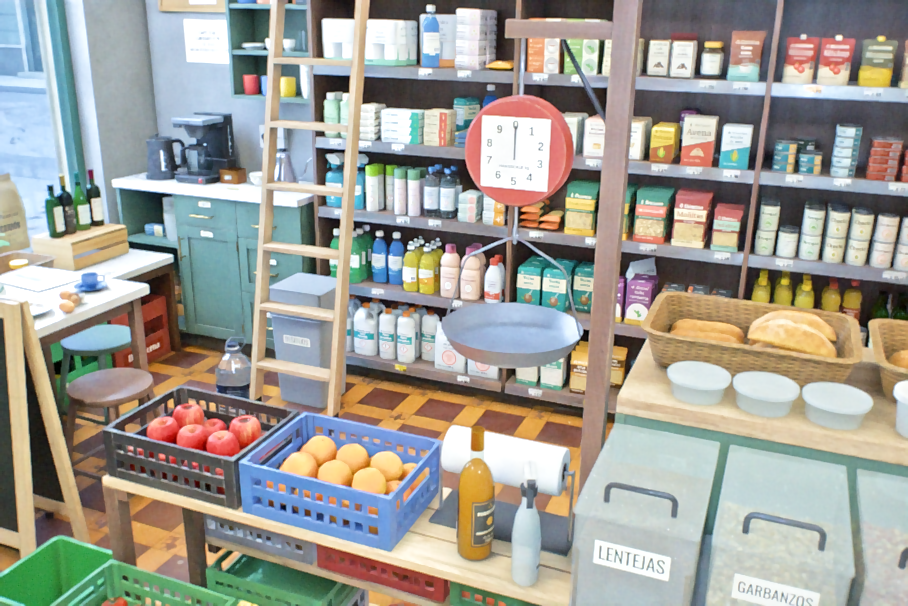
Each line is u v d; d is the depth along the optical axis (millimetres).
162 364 4405
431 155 3767
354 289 4146
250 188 4280
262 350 3728
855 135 3127
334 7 3973
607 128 1435
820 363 1551
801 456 1472
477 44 3565
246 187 4303
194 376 4267
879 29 3278
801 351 1626
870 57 3041
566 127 1482
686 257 3469
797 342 1625
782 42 3419
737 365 1620
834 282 3420
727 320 1856
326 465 1854
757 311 1832
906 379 1504
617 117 1424
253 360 3700
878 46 3028
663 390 1594
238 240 4256
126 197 4519
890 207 3449
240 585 2317
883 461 1417
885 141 3090
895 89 3013
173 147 4761
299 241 4116
